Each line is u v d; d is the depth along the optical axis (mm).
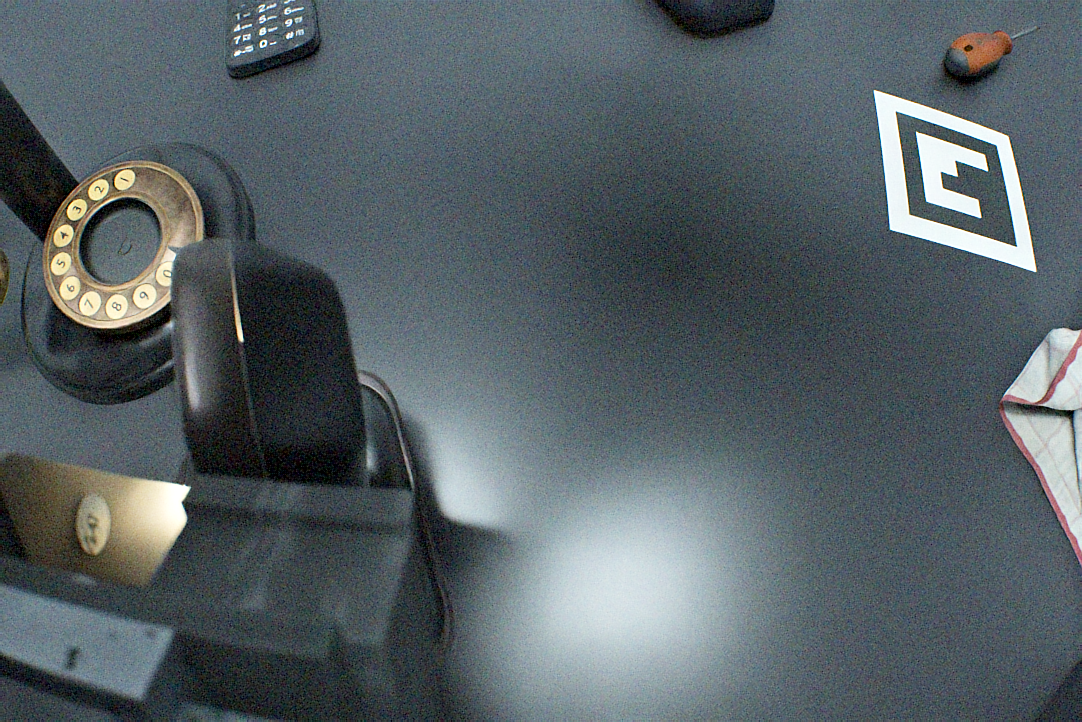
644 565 268
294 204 323
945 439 286
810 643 256
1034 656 248
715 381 294
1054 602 257
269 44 348
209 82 355
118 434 281
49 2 402
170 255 276
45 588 51
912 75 365
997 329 306
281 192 326
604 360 297
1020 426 287
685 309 306
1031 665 246
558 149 335
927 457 283
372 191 325
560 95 347
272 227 319
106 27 381
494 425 287
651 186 328
